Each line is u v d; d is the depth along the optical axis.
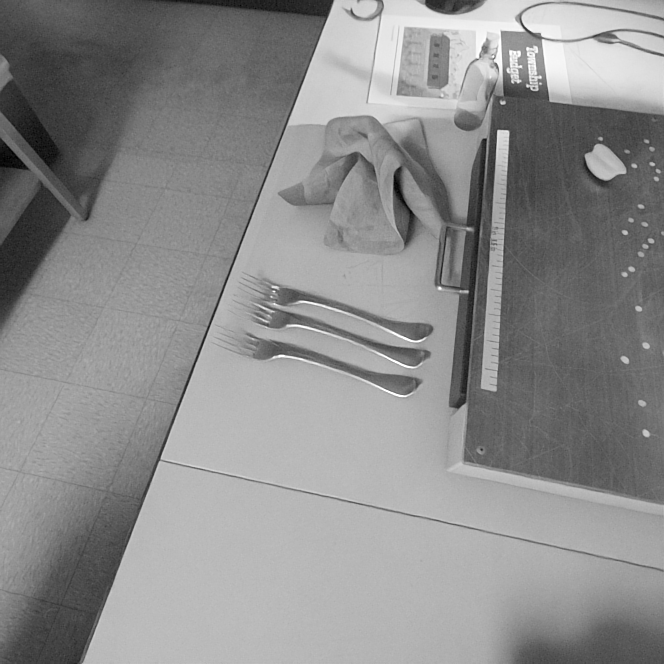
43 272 1.517
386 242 0.437
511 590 0.304
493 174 0.391
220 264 1.520
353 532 0.321
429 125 0.515
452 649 0.289
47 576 1.102
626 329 0.320
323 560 0.313
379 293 0.412
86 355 1.373
